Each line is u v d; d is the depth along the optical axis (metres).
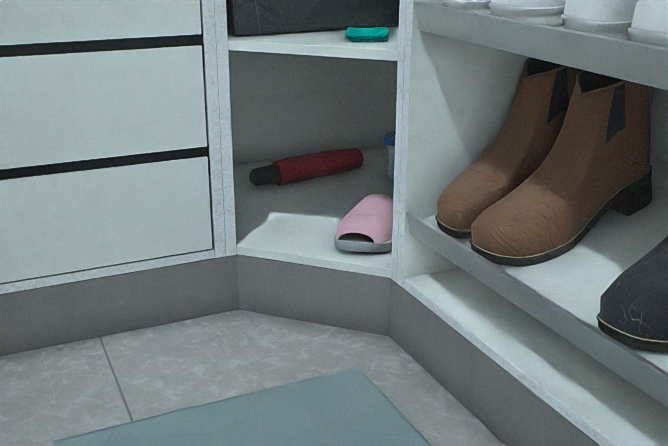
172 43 1.209
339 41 1.192
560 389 0.923
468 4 0.981
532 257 1.001
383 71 1.832
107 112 1.162
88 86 1.139
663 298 0.801
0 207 1.142
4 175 1.169
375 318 1.271
